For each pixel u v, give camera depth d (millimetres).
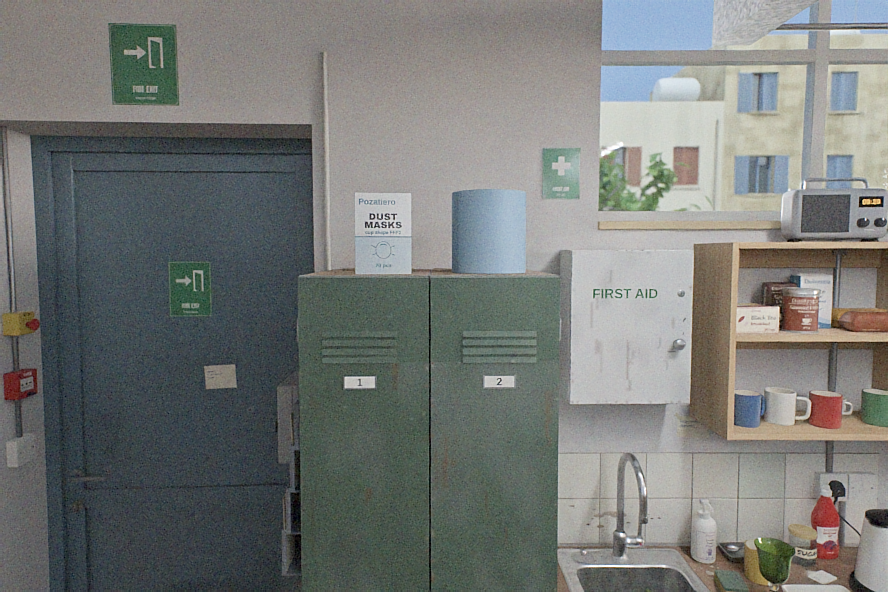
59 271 2027
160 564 2118
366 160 1779
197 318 2062
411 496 1320
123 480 2095
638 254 1664
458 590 1336
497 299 1294
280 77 1758
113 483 2095
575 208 1803
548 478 1323
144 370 2070
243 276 2055
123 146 1979
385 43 1757
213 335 2067
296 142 1990
